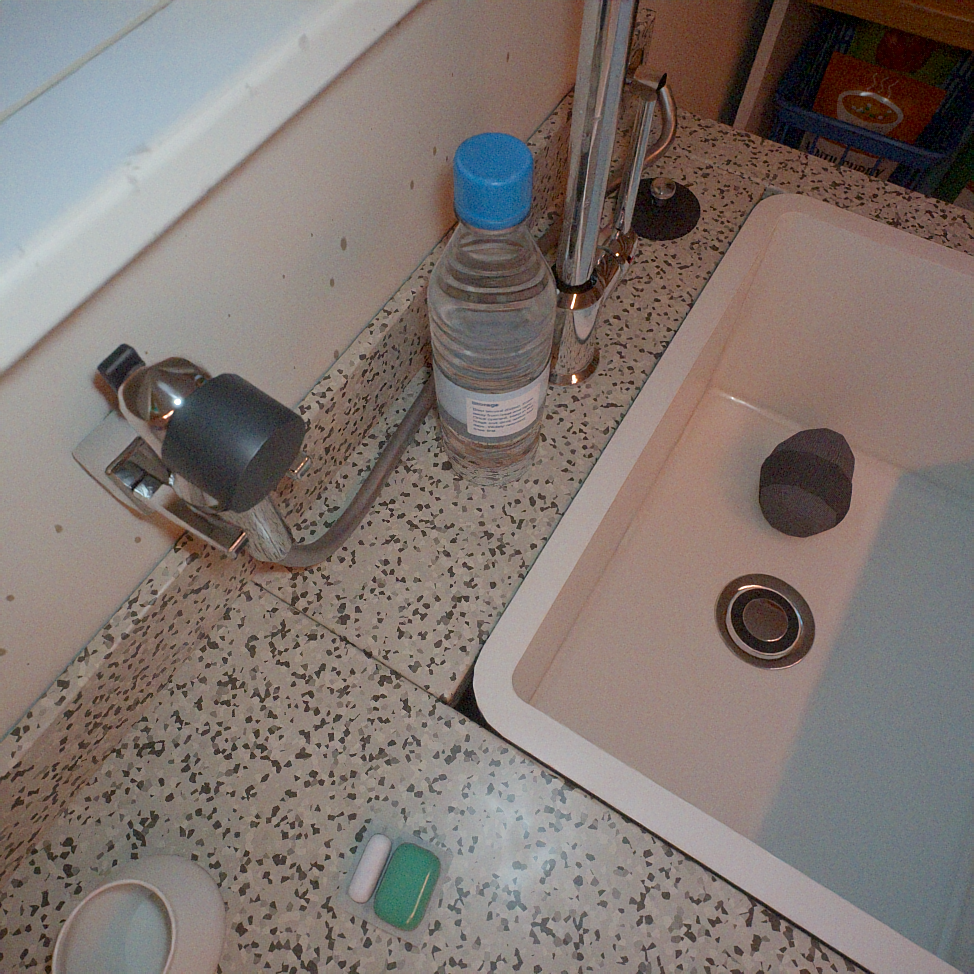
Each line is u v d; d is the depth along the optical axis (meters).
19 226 0.185
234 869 0.365
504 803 0.379
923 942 0.547
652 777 0.600
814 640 0.653
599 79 0.319
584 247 0.406
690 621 0.662
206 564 0.383
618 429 0.481
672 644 0.652
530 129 0.520
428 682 0.408
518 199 0.286
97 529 0.322
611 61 0.312
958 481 0.703
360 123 0.349
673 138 0.594
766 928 0.353
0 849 0.344
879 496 0.721
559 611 0.484
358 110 0.344
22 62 0.216
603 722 0.621
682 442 0.750
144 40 0.222
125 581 0.356
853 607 0.668
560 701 0.629
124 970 0.341
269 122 0.230
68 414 0.278
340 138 0.342
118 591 0.355
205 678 0.409
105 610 0.354
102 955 0.337
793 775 0.601
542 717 0.395
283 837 0.372
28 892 0.361
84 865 0.366
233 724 0.398
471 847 0.369
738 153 0.613
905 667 0.642
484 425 0.395
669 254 0.559
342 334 0.425
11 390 0.252
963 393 0.624
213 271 0.309
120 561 0.346
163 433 0.238
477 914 0.356
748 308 0.672
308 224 0.350
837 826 0.583
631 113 0.638
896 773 0.601
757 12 0.969
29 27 0.224
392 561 0.442
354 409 0.448
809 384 0.707
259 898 0.359
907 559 0.689
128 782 0.384
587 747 0.388
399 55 0.351
